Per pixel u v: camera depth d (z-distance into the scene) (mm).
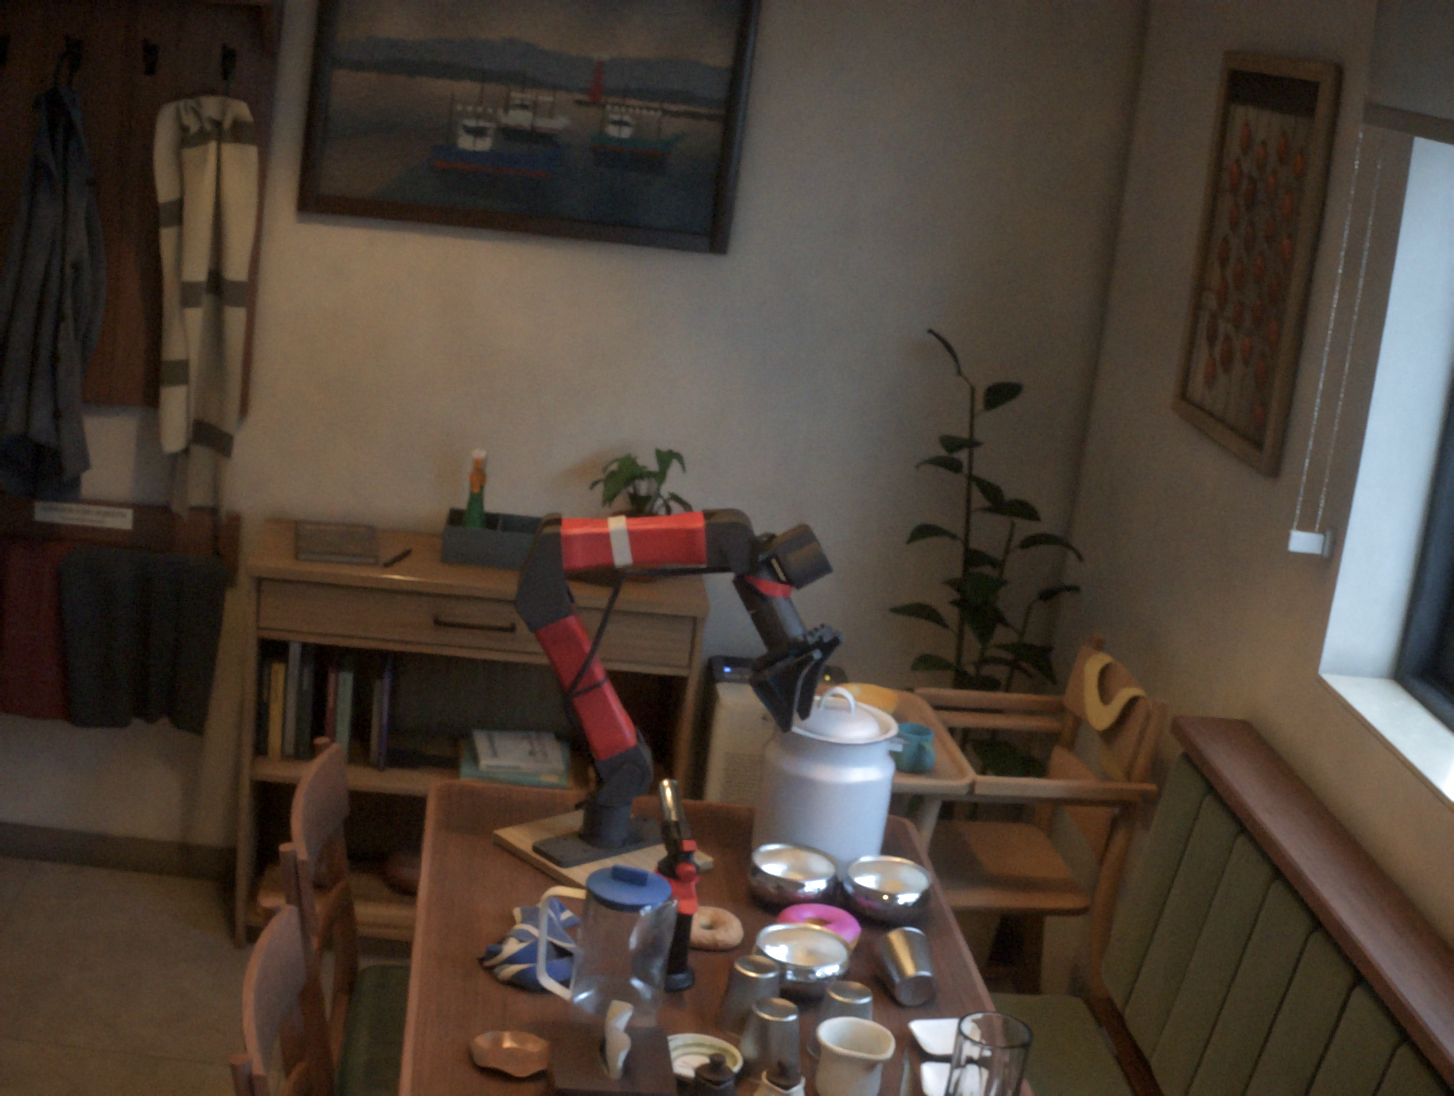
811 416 3923
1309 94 2913
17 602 3756
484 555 3734
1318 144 2834
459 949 2385
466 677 3991
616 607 3666
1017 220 3855
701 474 3934
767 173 3786
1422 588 2704
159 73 3599
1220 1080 2551
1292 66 2946
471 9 3639
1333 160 2831
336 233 3737
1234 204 3213
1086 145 3827
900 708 3421
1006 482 3998
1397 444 2672
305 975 2334
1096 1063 2870
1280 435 2946
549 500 3919
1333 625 2736
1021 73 3777
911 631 4064
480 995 2282
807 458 3946
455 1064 2124
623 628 3691
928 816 3126
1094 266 3894
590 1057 2018
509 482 3902
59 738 3954
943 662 3735
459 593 3631
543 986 2298
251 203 3600
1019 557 4044
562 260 3794
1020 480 3999
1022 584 4060
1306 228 2866
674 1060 2179
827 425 3931
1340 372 2765
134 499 3837
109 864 4031
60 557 3748
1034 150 3821
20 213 3507
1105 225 3874
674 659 3717
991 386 3829
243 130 3545
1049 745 4031
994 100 3787
